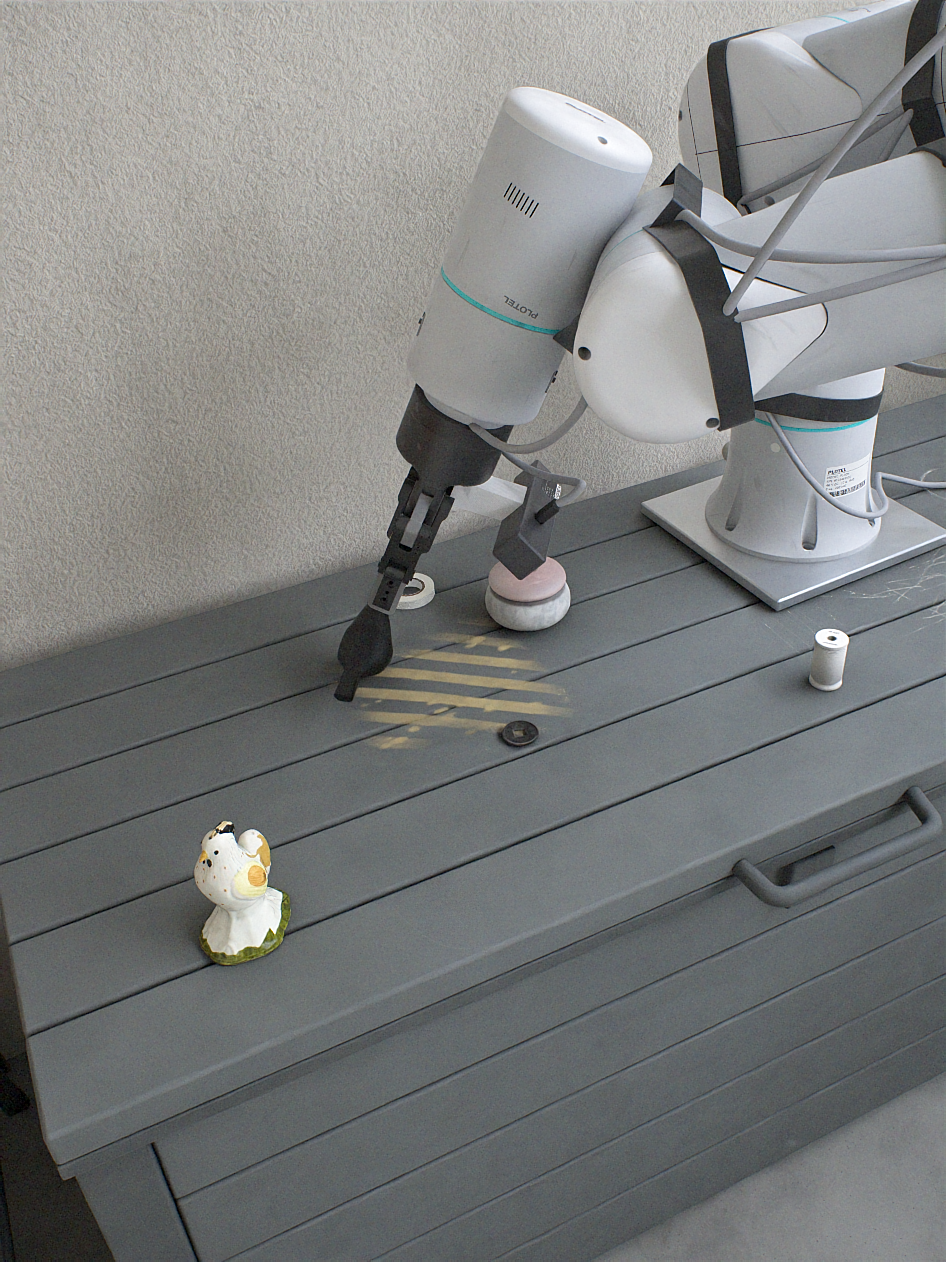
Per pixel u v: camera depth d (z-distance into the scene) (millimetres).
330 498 1120
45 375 945
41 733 928
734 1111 1043
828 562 1041
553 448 1205
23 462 974
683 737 884
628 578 1061
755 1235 1117
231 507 1079
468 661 974
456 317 751
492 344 749
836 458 1003
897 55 731
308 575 1155
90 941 756
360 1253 890
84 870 807
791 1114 1099
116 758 899
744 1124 1066
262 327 1002
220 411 1026
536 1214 981
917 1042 1141
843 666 912
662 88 1049
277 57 897
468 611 1032
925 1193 1141
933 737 870
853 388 967
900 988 1060
